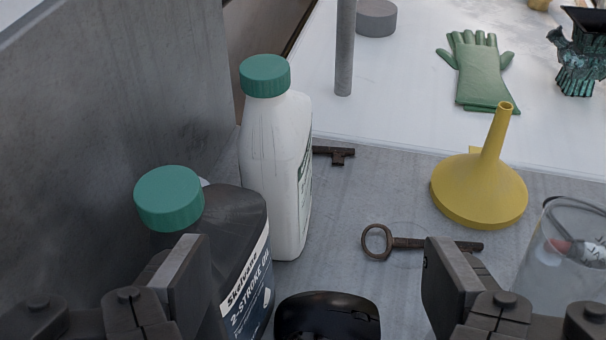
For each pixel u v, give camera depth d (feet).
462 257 0.407
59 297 0.322
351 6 2.460
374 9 3.358
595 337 0.276
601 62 2.686
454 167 1.859
